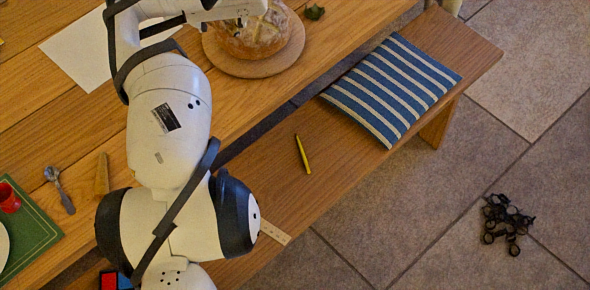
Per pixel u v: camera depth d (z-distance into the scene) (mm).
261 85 1433
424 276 1969
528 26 2527
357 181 1648
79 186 1292
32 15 1540
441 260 1998
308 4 1567
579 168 2180
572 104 2329
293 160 1672
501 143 2232
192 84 777
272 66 1437
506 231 2023
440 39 1901
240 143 2222
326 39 1507
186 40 1502
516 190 2133
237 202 757
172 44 809
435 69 1796
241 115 1388
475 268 1985
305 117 1746
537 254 2011
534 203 2107
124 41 847
